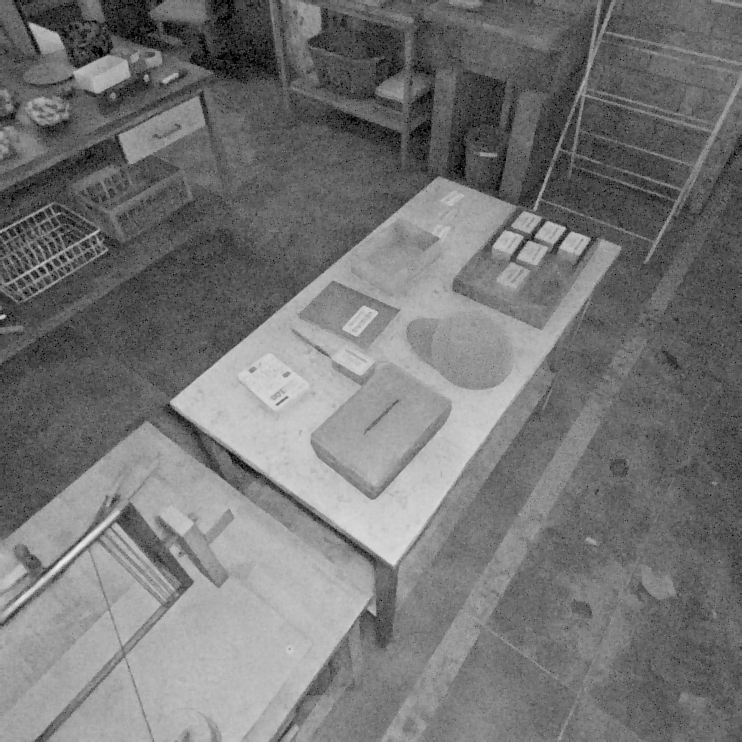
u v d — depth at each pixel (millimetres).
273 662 857
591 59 2420
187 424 2080
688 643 1591
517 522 1827
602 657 1570
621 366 2246
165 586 931
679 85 2558
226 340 2350
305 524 1554
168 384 2201
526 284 1404
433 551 1503
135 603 914
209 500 820
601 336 2352
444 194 1673
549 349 1285
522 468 1954
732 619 1632
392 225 1472
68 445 2025
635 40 2551
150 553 977
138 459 1086
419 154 3289
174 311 2462
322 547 1512
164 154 3306
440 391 1201
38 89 1981
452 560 1748
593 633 1610
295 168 3200
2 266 2236
